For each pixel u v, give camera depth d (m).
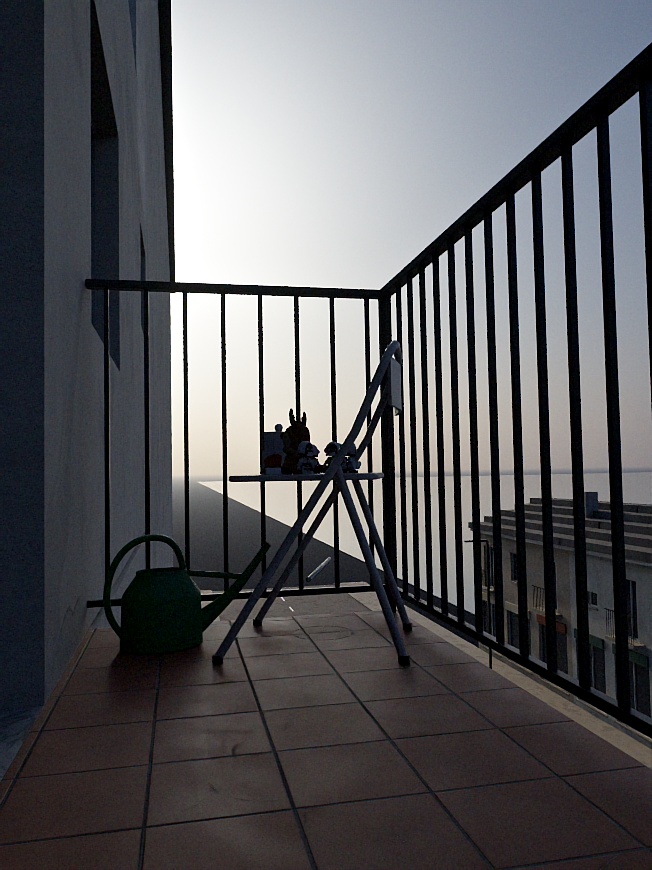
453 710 1.325
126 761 1.118
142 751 1.157
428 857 0.826
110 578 1.799
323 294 2.234
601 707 1.111
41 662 1.402
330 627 2.044
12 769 1.096
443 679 1.521
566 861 0.813
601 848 0.839
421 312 1.921
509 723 1.253
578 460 1.183
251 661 1.693
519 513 1.383
